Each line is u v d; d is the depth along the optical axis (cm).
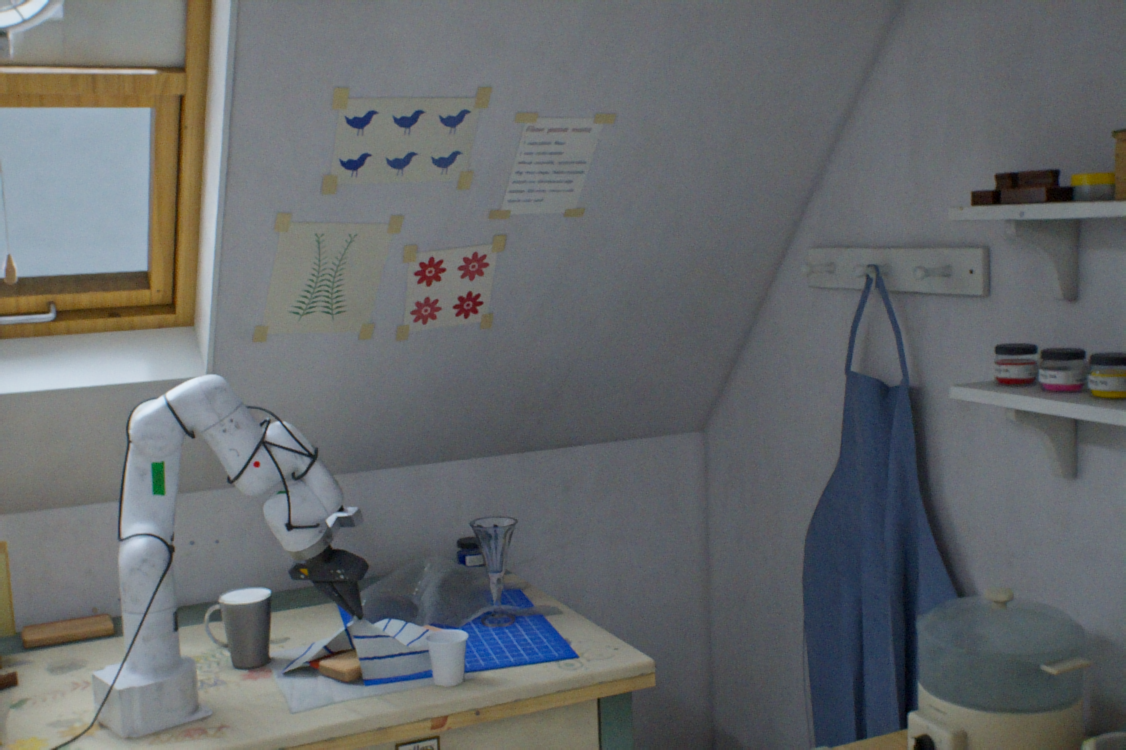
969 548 225.0
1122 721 197.0
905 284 231.7
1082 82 193.3
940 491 230.7
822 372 260.3
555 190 232.2
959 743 183.4
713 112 232.2
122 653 227.4
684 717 311.4
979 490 221.4
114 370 230.3
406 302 239.4
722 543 302.7
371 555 274.2
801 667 276.7
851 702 249.8
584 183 233.7
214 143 204.9
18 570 245.0
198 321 236.9
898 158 233.2
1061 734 182.3
